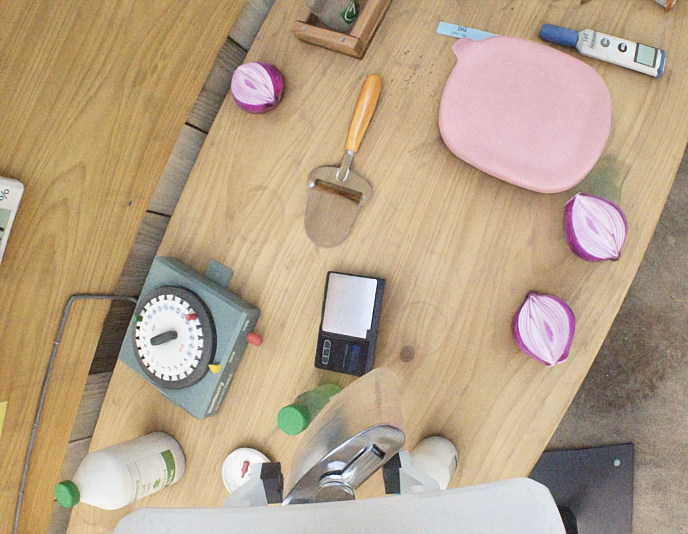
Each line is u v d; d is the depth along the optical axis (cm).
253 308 68.4
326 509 22.0
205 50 65.9
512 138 52.7
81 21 46.9
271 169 70.6
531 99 52.2
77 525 81.2
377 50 66.5
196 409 67.5
